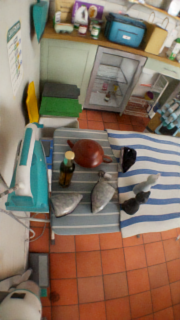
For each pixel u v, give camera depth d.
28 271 0.801
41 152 0.467
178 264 1.164
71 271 1.031
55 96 1.329
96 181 0.501
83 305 0.903
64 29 1.140
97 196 0.438
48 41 1.187
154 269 1.121
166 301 0.974
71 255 1.097
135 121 2.073
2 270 0.494
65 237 1.165
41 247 1.088
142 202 0.375
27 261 0.984
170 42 1.665
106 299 0.948
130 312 0.909
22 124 0.912
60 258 1.070
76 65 1.422
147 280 1.064
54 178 0.479
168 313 0.916
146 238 1.265
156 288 1.032
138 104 2.219
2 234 0.545
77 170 0.509
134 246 1.212
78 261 1.081
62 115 1.219
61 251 1.100
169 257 1.193
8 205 0.353
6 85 0.535
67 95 1.364
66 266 1.045
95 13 1.376
